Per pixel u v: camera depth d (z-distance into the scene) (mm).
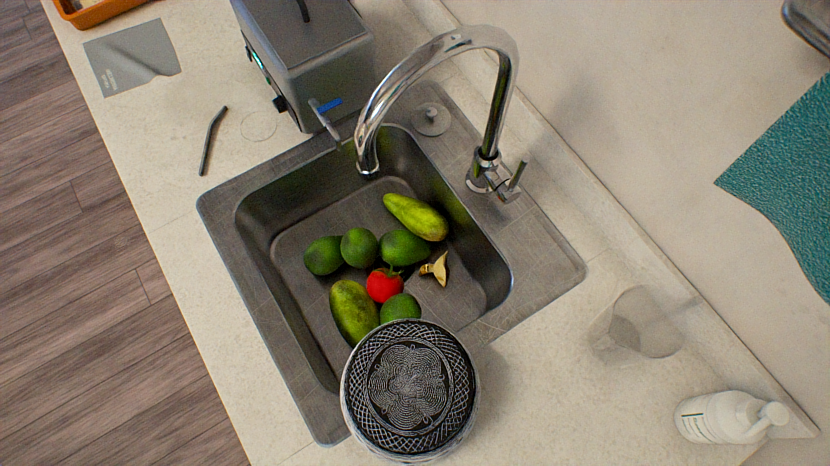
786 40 402
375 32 936
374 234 936
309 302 885
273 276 843
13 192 1818
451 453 651
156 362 1578
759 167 405
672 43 498
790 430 614
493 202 793
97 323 1627
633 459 648
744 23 425
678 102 528
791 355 570
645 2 501
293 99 746
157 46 923
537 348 705
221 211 787
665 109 549
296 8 740
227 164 824
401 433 590
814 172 373
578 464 646
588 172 725
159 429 1500
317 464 647
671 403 675
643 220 682
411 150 878
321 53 708
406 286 896
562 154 748
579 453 651
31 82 2016
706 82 486
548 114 752
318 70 721
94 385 1550
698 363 696
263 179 810
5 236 1749
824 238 389
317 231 939
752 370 620
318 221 947
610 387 684
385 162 945
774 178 402
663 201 627
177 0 970
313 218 950
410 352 627
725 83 469
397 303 790
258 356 701
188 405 1527
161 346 1597
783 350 577
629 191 677
